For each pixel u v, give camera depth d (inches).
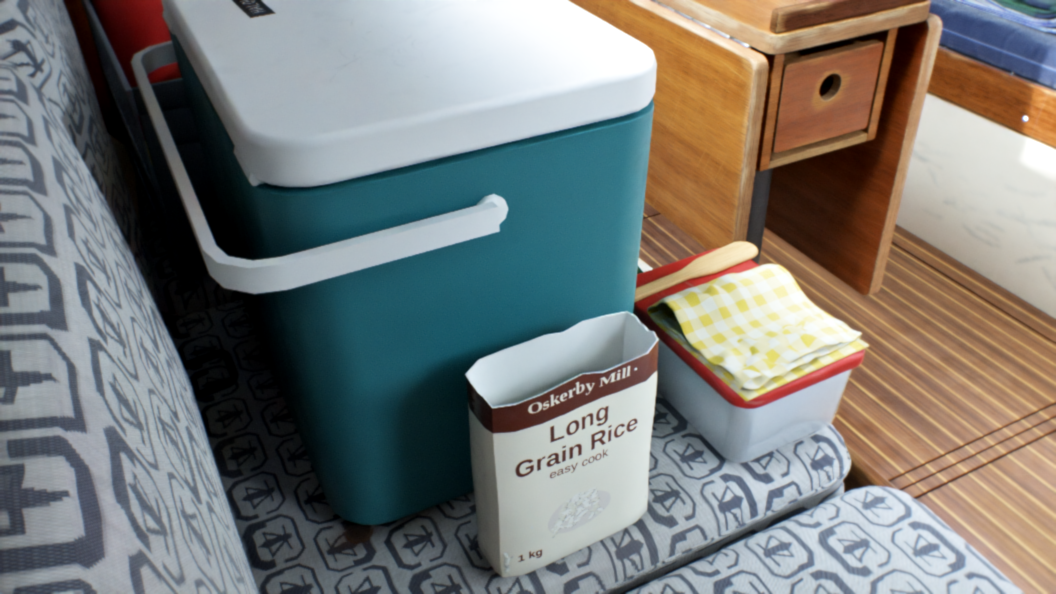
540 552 26.48
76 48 37.79
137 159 42.88
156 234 43.87
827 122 37.54
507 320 25.99
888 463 53.58
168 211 37.95
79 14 53.00
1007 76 62.07
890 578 26.67
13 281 12.51
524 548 26.08
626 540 28.30
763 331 30.01
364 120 21.27
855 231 43.28
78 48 39.20
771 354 29.01
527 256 25.06
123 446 11.61
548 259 25.45
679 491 29.75
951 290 67.62
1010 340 62.68
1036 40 60.54
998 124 64.37
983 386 58.90
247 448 31.76
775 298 31.24
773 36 33.10
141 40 45.50
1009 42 61.78
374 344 24.32
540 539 26.16
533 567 26.67
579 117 23.38
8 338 11.40
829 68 36.05
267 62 24.43
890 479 52.61
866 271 43.36
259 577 27.32
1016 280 66.61
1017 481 52.23
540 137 23.42
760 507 29.98
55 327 12.07
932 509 50.68
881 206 41.35
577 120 23.40
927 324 64.34
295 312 23.57
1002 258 67.17
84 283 14.17
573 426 24.39
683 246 73.35
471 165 22.68
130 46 45.51
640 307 31.78
